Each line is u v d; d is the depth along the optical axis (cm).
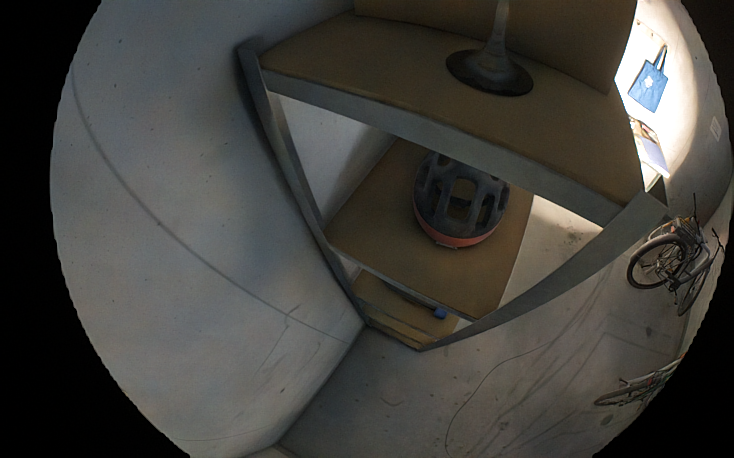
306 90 21.5
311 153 43.4
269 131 30.2
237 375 42.5
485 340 147.6
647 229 11.7
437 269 49.0
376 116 19.6
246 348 43.8
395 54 22.4
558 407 103.6
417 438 105.0
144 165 17.4
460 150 17.7
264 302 45.8
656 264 130.0
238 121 27.4
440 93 18.5
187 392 26.0
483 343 146.4
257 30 23.6
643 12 92.0
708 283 71.0
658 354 93.3
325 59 22.2
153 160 18.3
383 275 48.9
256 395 53.7
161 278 21.9
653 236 180.0
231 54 22.3
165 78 16.4
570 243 187.7
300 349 72.6
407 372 136.8
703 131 96.1
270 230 40.9
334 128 46.4
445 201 47.8
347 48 23.5
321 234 48.8
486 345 145.3
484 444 96.0
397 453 97.0
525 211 56.4
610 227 13.9
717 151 80.2
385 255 50.9
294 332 63.8
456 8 23.7
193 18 15.8
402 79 19.6
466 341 148.3
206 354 31.8
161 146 18.8
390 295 85.5
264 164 34.4
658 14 78.8
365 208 57.4
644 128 151.0
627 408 67.2
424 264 49.6
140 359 16.3
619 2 12.6
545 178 15.3
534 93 19.2
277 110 31.0
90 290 9.8
